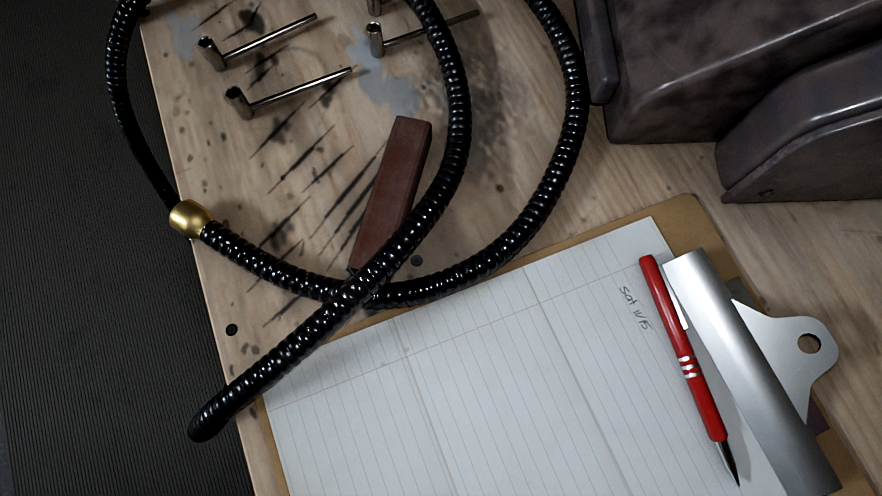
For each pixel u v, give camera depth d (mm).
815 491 269
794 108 260
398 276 328
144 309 1208
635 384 297
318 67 383
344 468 288
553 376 300
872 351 303
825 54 254
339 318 278
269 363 276
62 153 1356
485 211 341
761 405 285
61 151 1359
